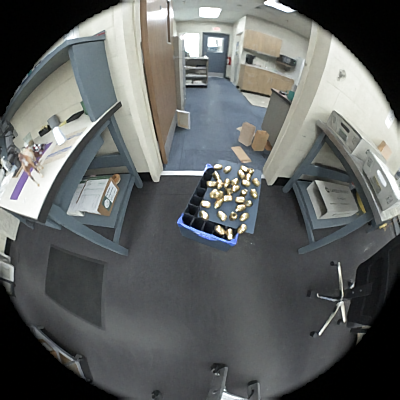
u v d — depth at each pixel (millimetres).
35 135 560
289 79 2345
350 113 448
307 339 491
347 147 455
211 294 802
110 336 547
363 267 363
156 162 1166
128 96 574
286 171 1112
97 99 417
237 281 848
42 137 521
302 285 784
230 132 1752
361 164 396
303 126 685
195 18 1703
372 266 290
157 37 483
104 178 817
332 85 358
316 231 1024
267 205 1168
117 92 544
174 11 1084
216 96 2642
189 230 830
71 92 431
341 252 881
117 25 174
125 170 1140
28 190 258
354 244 900
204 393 286
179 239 1005
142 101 698
